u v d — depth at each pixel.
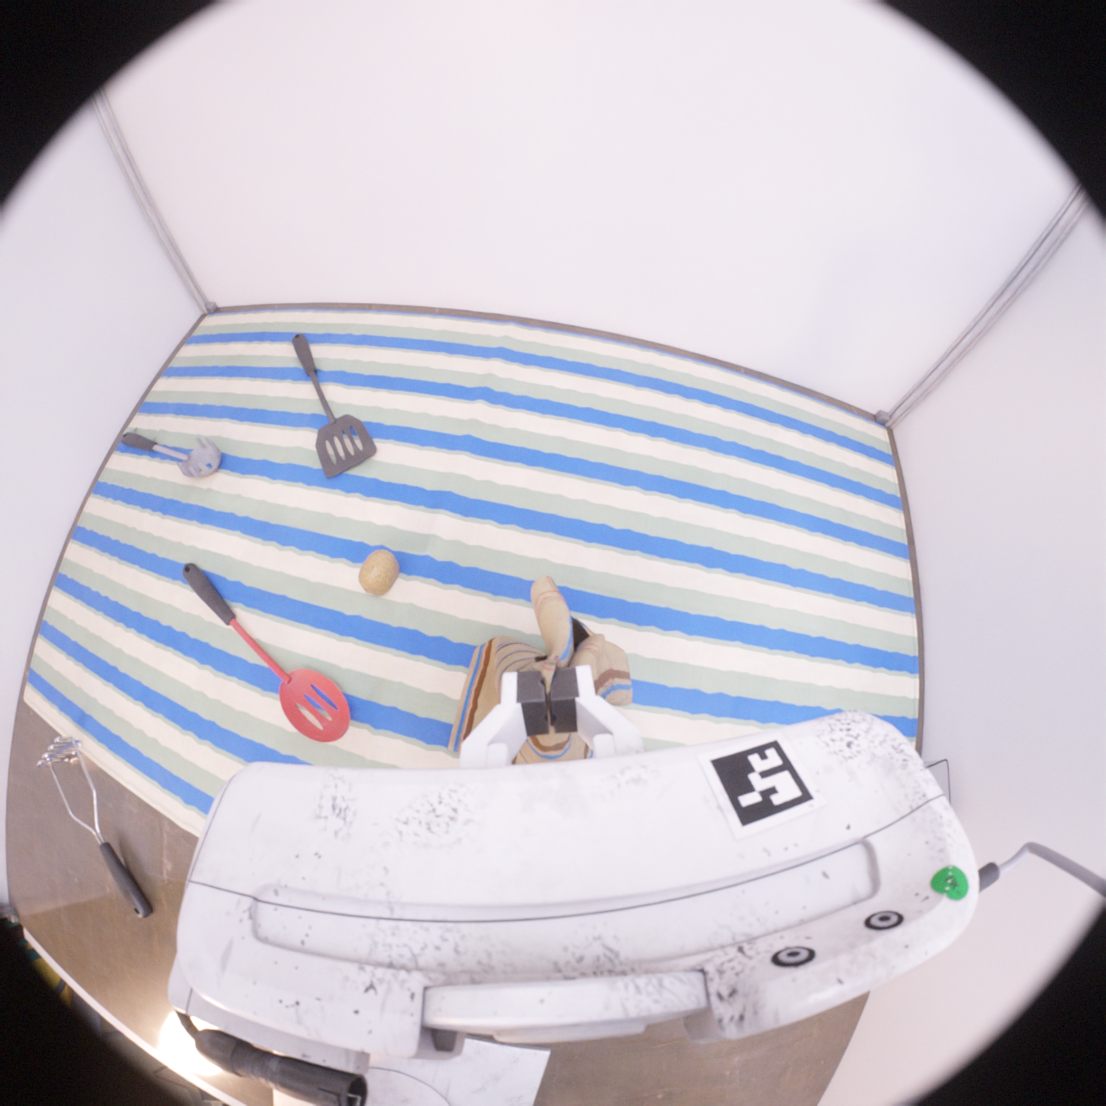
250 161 0.380
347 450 0.533
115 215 0.353
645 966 0.060
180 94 0.237
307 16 0.190
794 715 0.449
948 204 0.270
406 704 0.438
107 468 0.524
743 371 0.634
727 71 0.245
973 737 0.351
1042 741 0.248
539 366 0.608
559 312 0.627
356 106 0.325
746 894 0.071
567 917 0.072
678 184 0.393
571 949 0.066
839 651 0.478
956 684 0.405
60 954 0.220
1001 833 0.256
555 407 0.581
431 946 0.067
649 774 0.099
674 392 0.604
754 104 0.271
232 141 0.340
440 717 0.435
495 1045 0.292
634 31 0.225
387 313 0.645
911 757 0.084
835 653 0.476
